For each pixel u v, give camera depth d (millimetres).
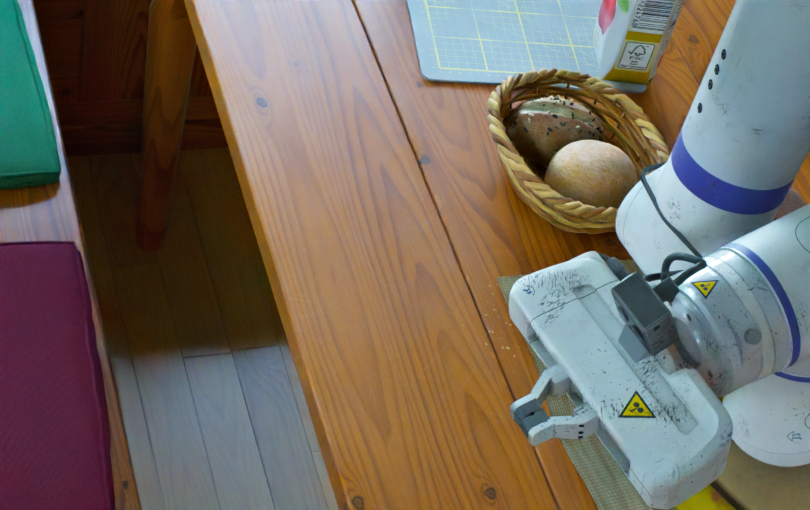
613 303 1221
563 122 1602
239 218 2564
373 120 1640
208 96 2574
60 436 1637
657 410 1166
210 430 2275
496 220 1574
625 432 1156
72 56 2450
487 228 1564
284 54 1684
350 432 1367
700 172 1326
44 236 1849
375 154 1606
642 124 1624
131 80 2507
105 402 1692
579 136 1604
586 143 1581
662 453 1145
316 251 1502
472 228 1561
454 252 1539
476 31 1764
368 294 1478
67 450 1629
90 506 1591
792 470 1402
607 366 1188
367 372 1415
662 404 1171
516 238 1562
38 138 1919
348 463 1345
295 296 1460
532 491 1361
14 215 1862
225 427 2283
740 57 1255
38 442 1627
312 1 1752
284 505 2213
